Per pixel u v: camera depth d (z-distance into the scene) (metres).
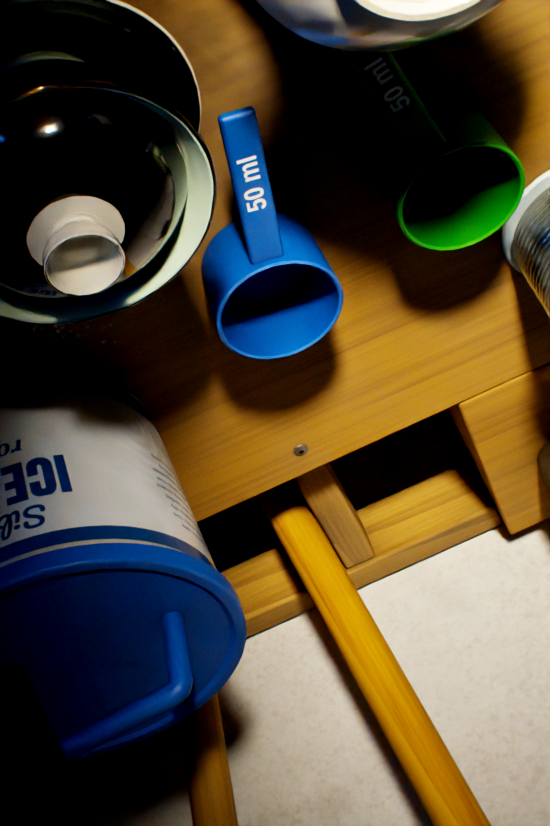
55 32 0.491
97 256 0.465
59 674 0.577
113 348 0.620
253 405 0.671
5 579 0.525
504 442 0.743
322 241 0.608
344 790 0.771
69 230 0.445
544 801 0.729
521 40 0.560
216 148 0.558
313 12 0.421
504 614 0.802
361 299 0.640
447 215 0.593
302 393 0.674
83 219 0.455
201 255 0.596
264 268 0.561
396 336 0.663
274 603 0.830
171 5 0.507
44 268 0.449
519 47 0.562
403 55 0.550
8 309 0.497
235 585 0.848
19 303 0.500
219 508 0.719
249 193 0.536
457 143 0.544
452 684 0.787
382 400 0.693
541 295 0.610
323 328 0.596
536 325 0.684
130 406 0.626
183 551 0.562
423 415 0.710
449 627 0.809
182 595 0.561
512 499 0.782
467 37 0.552
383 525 0.837
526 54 0.566
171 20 0.512
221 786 0.735
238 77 0.537
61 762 0.223
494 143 0.547
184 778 0.809
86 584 0.539
